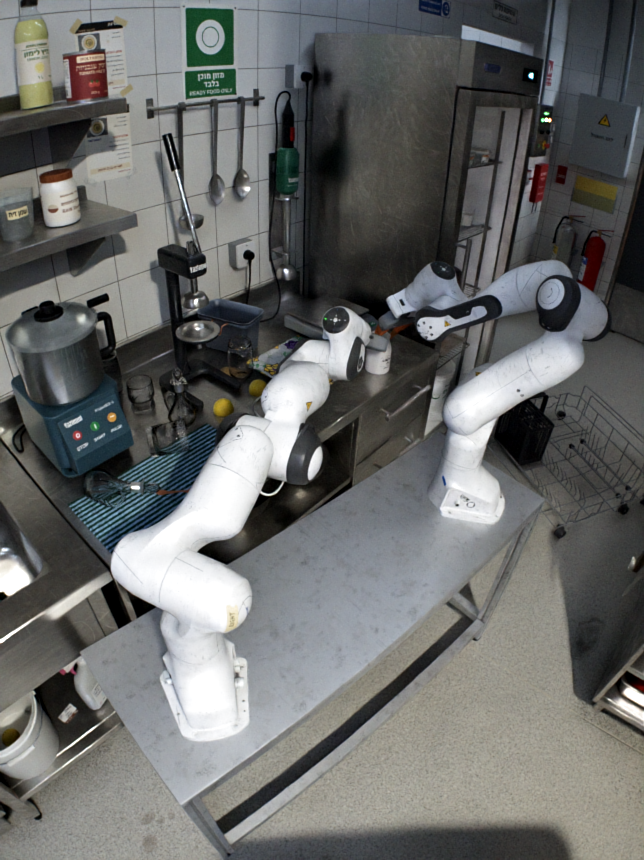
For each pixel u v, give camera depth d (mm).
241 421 1041
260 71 1574
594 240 3716
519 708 1715
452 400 1218
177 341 1590
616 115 3152
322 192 1927
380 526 1404
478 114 1886
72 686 1520
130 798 1432
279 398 1036
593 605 2058
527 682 1796
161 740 932
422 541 1365
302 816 1428
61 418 1195
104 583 1108
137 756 1550
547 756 1560
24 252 1038
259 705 1007
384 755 1596
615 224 3675
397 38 1425
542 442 2639
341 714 1715
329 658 1098
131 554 831
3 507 1230
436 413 2498
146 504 1251
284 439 1011
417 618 1181
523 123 1782
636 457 2836
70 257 1386
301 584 1252
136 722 957
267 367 1712
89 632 1182
